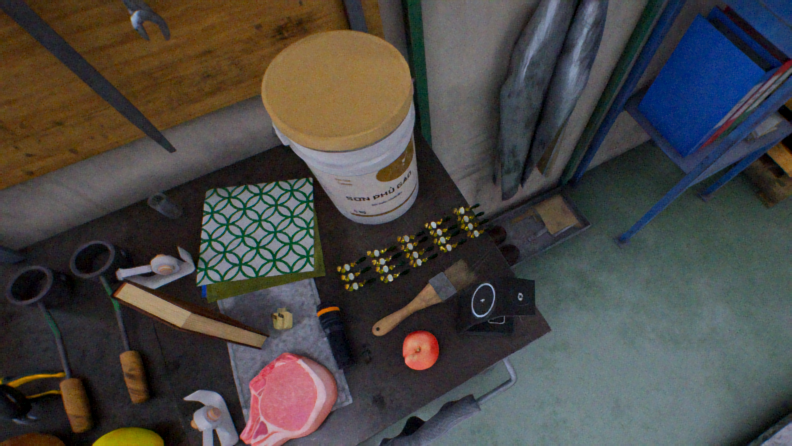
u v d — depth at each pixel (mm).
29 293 566
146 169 599
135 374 517
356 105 430
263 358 547
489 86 847
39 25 362
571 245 1544
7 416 479
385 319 562
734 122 1095
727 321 1442
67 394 504
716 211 1615
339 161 454
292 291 584
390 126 430
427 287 582
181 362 547
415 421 716
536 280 1486
